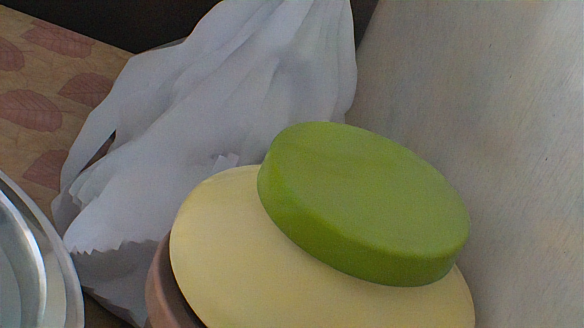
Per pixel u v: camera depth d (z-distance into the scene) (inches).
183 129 22.03
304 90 23.34
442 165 31.05
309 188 14.72
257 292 14.50
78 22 32.34
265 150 22.52
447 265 15.05
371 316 14.63
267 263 14.70
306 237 14.49
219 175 16.47
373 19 46.78
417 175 16.05
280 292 14.50
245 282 14.58
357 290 14.67
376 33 45.26
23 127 26.46
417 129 34.70
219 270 14.71
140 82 24.98
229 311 14.44
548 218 22.97
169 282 15.73
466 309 16.02
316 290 14.55
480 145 28.62
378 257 14.36
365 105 42.61
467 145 29.61
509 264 24.07
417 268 14.62
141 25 32.45
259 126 22.17
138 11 32.29
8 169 24.99
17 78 27.99
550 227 22.72
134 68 25.66
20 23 30.18
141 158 21.86
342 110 24.42
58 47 29.93
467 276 26.21
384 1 45.96
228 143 22.07
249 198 15.49
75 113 27.78
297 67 23.12
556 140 24.02
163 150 21.91
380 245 14.33
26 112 26.99
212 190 15.94
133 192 21.57
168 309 15.29
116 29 32.47
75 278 17.50
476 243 26.43
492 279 24.68
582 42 24.49
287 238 14.82
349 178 15.29
